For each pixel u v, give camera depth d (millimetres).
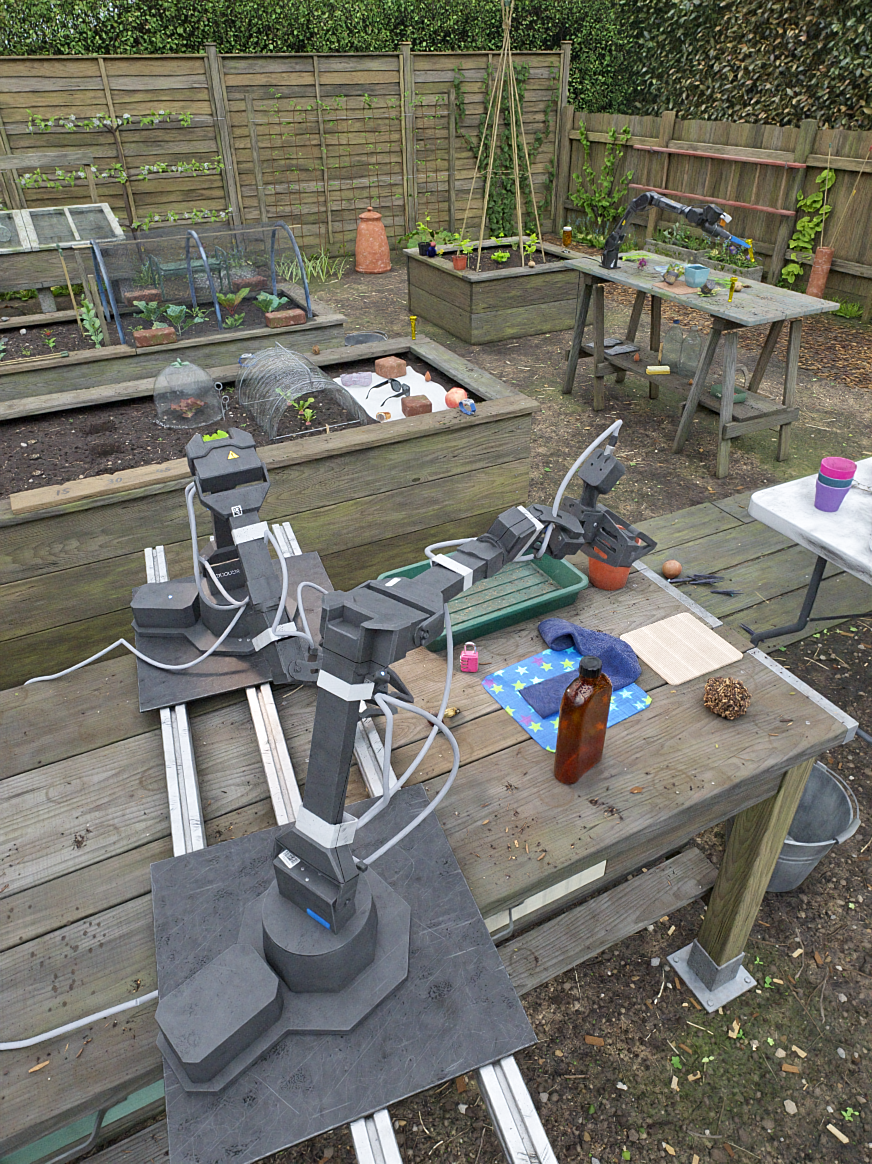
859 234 5898
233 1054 792
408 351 3591
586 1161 1436
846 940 1789
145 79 6664
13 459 2732
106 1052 856
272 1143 742
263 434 2884
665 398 4651
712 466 3865
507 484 3073
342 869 800
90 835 1099
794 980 1711
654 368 4120
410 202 8212
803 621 2101
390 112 7701
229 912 945
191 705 1319
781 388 4760
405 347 3547
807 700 1310
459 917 936
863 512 1968
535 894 1049
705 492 3638
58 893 1022
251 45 7493
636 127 7653
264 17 7954
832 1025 1629
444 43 8587
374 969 874
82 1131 893
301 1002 845
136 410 3099
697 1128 1478
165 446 2801
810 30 7103
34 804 1146
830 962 1744
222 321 4749
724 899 1551
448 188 8175
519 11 8774
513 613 1449
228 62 6878
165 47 7151
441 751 1224
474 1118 1497
